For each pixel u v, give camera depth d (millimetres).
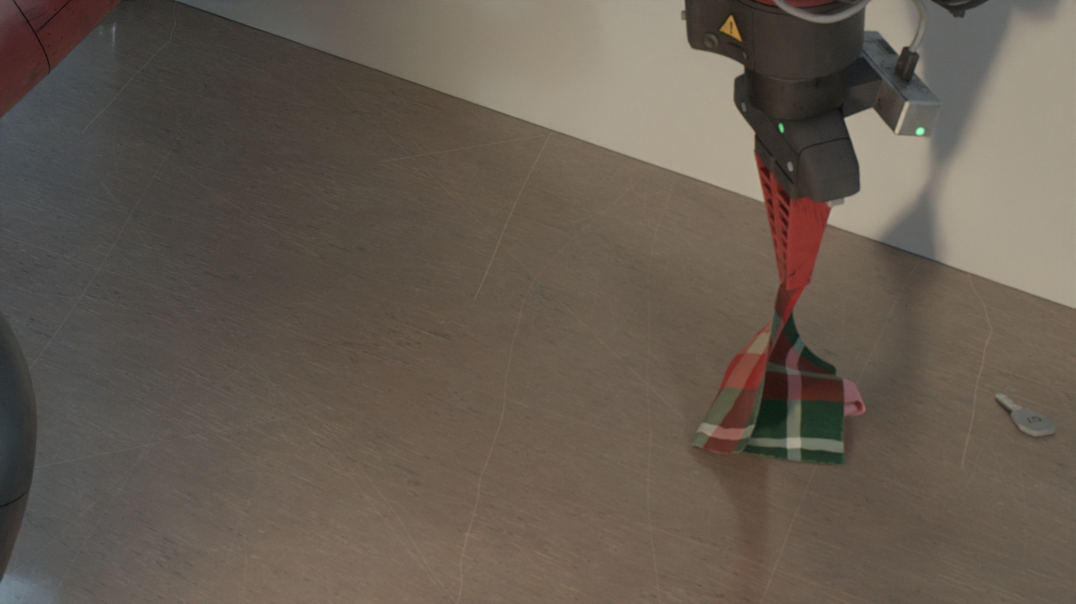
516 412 1920
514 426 1904
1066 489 1866
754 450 1888
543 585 1734
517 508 1812
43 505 1788
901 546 1794
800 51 1750
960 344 2038
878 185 2166
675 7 2233
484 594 1723
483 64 2359
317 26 2454
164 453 1851
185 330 2000
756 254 2150
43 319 2004
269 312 2030
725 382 1914
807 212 1830
